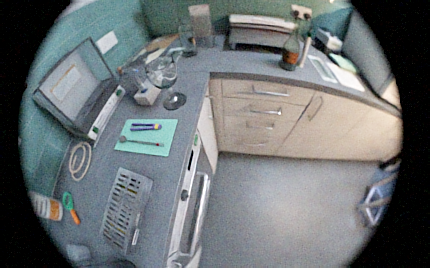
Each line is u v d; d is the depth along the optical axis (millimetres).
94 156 360
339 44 458
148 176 310
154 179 305
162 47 724
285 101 578
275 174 1129
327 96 472
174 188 290
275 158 1207
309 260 636
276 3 537
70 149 395
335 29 505
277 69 476
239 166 1217
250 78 494
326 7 405
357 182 876
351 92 383
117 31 552
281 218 918
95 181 312
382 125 436
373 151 667
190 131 365
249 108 643
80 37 338
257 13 640
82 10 266
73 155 376
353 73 445
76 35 311
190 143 359
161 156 336
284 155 1091
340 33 507
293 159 1172
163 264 201
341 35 515
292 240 791
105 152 363
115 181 274
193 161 470
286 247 769
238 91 591
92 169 335
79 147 392
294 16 568
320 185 987
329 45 499
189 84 471
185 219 414
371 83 376
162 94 462
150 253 210
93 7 314
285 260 703
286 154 1068
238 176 1170
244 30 630
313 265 592
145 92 414
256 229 908
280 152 1052
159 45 758
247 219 965
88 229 230
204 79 477
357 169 946
